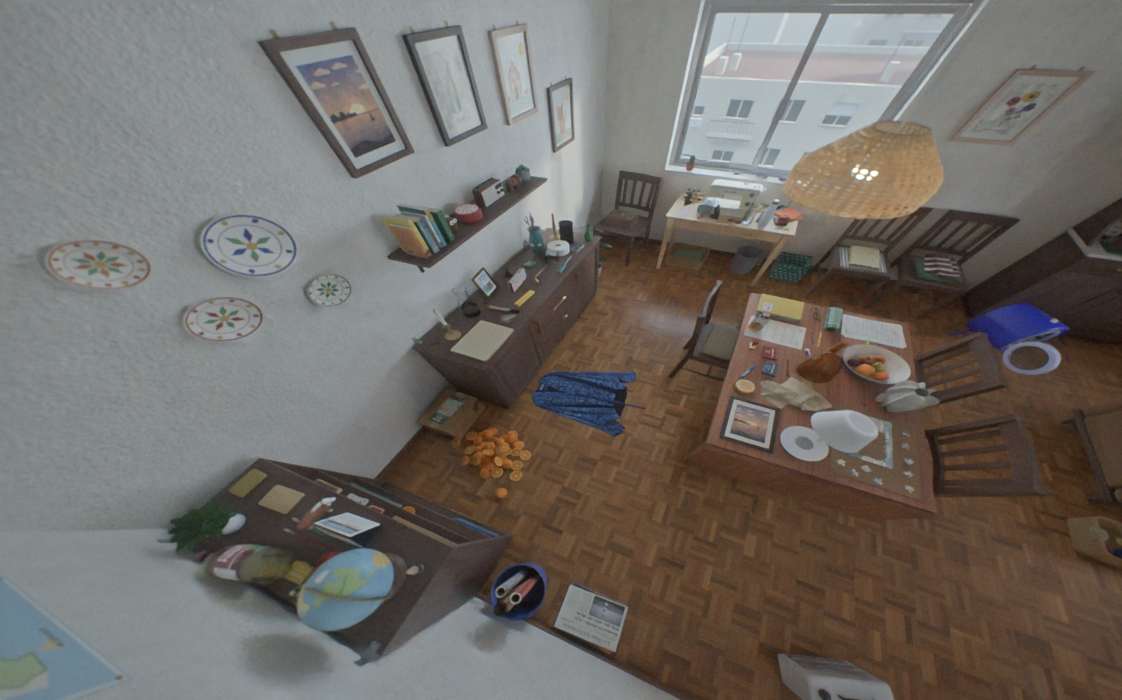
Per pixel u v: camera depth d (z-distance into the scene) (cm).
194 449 112.0
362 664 85.8
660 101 255.3
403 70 121.4
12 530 83.7
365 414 175.4
